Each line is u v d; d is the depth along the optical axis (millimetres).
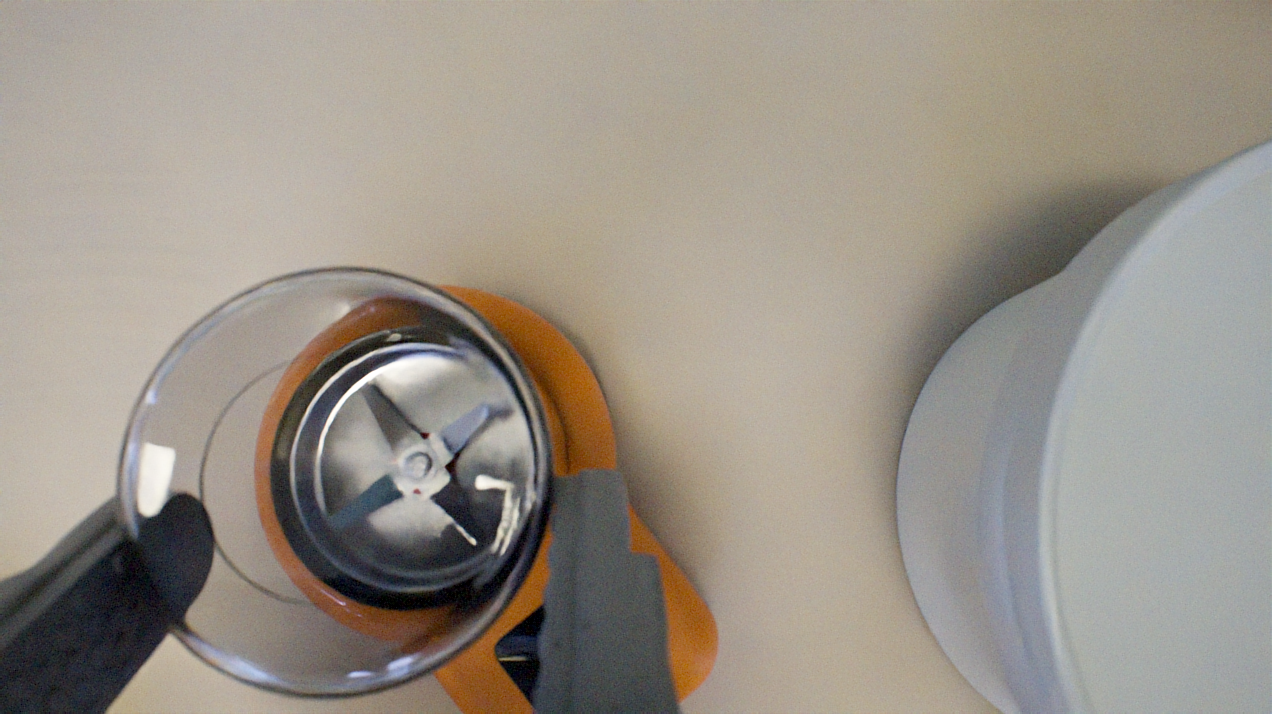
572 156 199
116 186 192
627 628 78
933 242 201
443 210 195
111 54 196
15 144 192
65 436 184
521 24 203
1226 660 114
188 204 192
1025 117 207
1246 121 210
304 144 196
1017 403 125
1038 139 206
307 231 193
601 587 85
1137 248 117
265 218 193
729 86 203
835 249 199
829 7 208
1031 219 203
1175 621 115
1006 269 201
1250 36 213
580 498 105
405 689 181
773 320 196
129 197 192
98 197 191
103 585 94
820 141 203
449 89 199
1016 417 124
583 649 75
